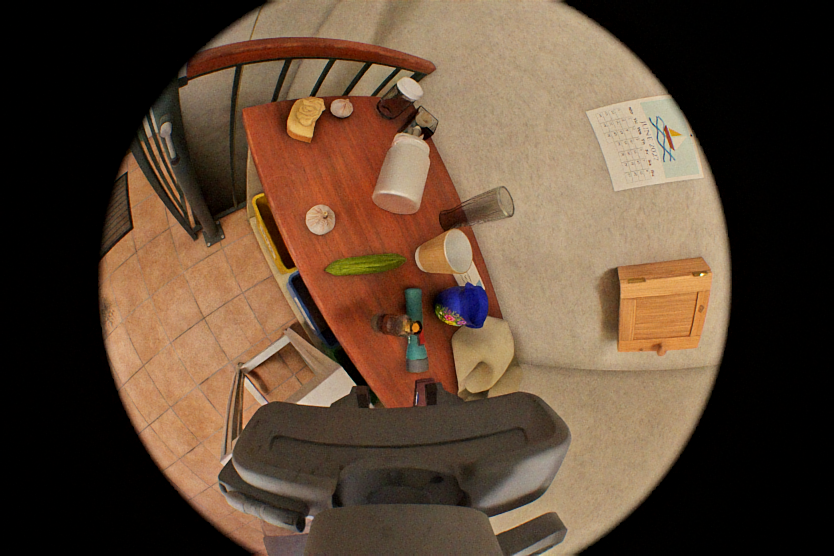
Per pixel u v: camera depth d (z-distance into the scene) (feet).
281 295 3.302
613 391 1.577
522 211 1.904
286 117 1.117
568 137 1.256
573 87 0.961
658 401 1.040
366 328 1.468
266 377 2.950
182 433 1.603
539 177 1.624
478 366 2.013
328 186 1.348
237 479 0.187
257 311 3.004
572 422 1.608
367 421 0.380
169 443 1.308
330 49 0.855
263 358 2.632
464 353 1.857
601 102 0.880
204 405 2.089
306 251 1.240
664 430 0.745
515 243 2.122
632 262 1.318
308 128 1.136
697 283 0.685
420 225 1.867
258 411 0.355
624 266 1.379
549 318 2.222
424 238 1.885
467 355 1.839
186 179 1.035
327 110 1.327
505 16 0.808
